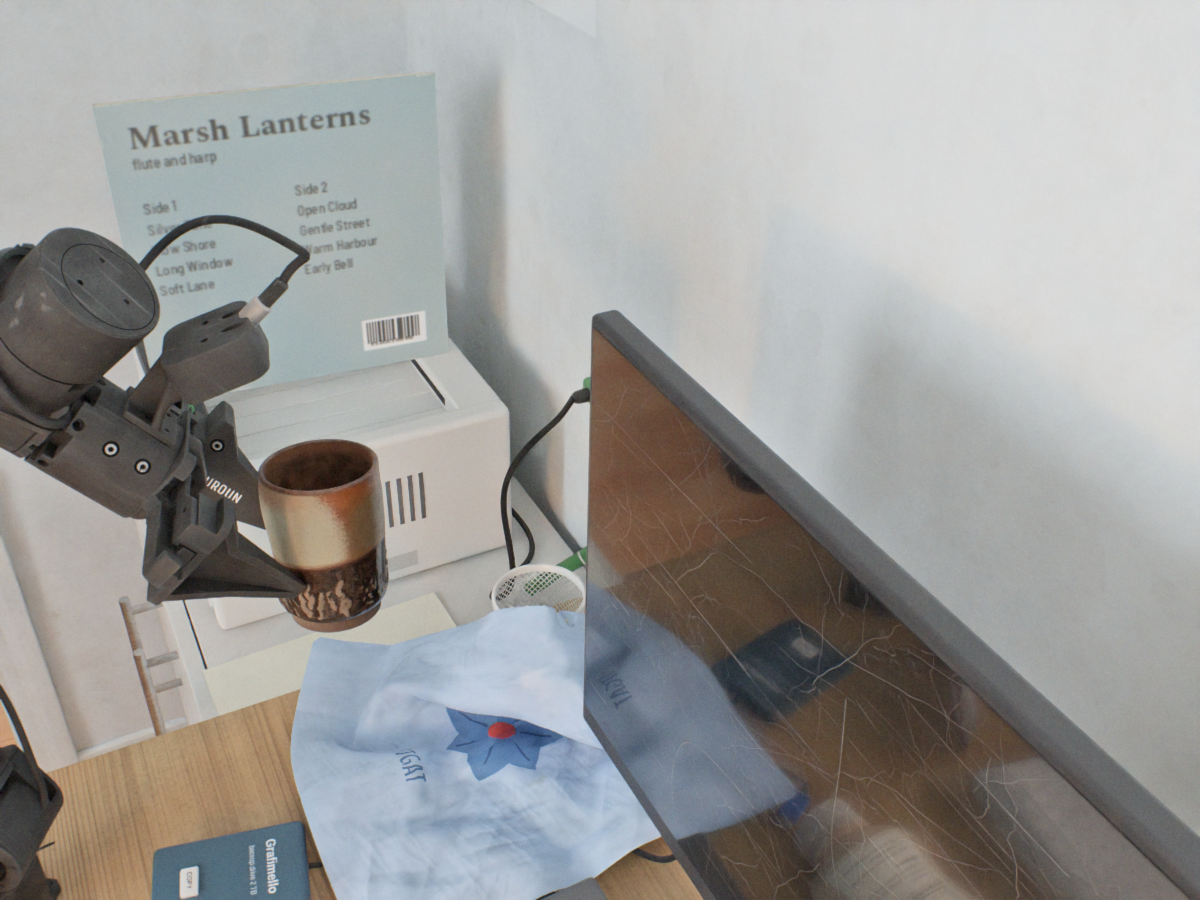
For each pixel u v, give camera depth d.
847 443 0.832
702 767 0.662
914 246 0.718
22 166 1.331
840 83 0.742
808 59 0.764
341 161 1.157
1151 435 0.594
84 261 0.543
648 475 0.630
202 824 0.924
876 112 0.718
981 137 0.647
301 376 1.267
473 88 1.301
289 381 1.264
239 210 1.143
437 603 1.254
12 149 1.317
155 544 0.574
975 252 0.673
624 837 0.892
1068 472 0.651
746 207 0.872
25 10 1.253
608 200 1.073
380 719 0.987
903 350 0.751
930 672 0.447
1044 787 0.405
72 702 1.746
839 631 0.498
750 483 0.534
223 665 1.172
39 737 1.737
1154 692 0.634
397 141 1.169
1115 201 0.578
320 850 0.891
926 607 0.455
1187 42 0.523
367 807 0.917
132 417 0.594
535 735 1.001
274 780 0.961
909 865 0.494
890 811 0.497
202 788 0.953
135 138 1.069
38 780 0.792
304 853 0.885
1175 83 0.533
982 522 0.725
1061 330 0.630
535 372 1.347
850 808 0.526
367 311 1.256
